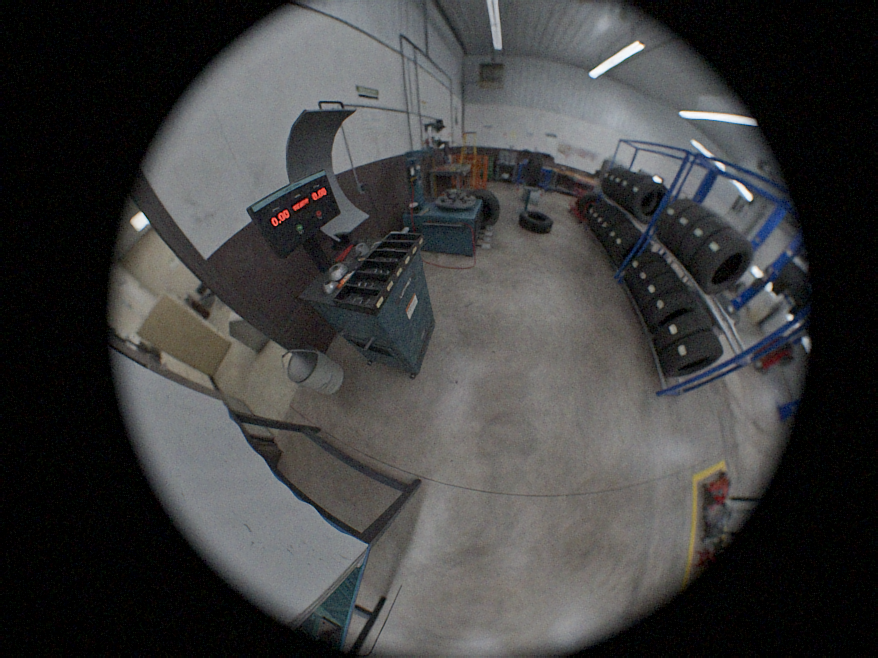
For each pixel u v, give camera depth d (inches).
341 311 29.36
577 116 116.33
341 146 39.63
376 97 39.85
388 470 36.58
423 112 75.55
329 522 9.43
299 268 41.76
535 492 32.21
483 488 34.23
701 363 31.36
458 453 40.48
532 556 19.97
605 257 100.23
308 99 19.25
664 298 45.15
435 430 44.45
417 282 41.99
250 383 46.10
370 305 26.34
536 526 25.82
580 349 58.78
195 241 10.86
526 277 83.29
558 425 43.42
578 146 147.97
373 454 38.99
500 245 101.30
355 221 45.09
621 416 41.54
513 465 37.70
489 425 45.17
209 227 13.10
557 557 18.31
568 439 40.38
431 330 62.07
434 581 16.20
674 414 36.12
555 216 139.77
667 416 36.67
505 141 173.72
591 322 66.28
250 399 41.88
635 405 42.71
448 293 76.70
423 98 68.04
